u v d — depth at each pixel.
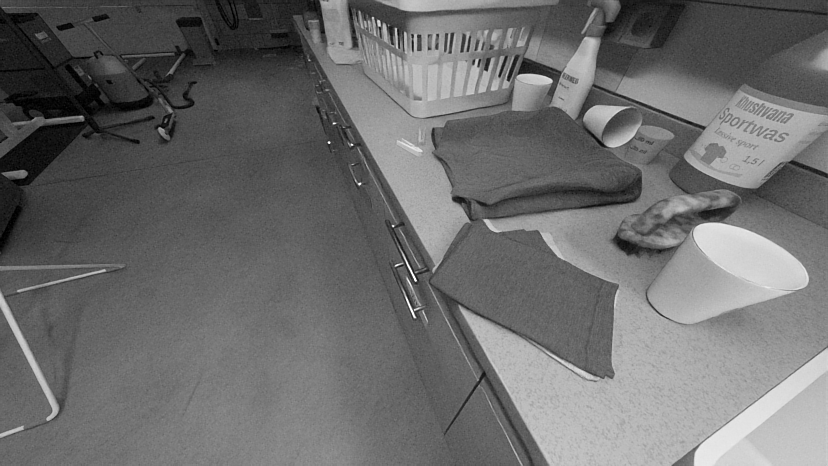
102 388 1.039
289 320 1.243
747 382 0.266
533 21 0.621
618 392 0.257
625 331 0.300
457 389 0.544
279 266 1.457
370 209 1.029
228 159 2.201
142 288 1.347
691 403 0.252
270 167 2.131
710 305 0.266
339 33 1.105
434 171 0.518
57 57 2.467
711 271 0.248
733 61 0.471
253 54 4.490
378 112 0.710
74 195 1.842
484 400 0.411
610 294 0.322
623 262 0.369
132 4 3.920
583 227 0.416
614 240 0.398
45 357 1.114
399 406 1.013
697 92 0.523
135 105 2.796
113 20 3.953
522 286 0.319
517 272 0.333
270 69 3.932
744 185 0.423
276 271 1.434
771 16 0.423
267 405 1.008
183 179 1.996
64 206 1.762
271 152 2.293
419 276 0.584
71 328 1.200
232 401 1.015
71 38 3.920
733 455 0.466
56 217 1.689
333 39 1.138
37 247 1.518
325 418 0.983
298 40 4.956
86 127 2.540
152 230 1.627
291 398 1.025
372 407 1.009
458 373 0.505
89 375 1.069
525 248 0.360
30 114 2.512
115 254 1.494
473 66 0.878
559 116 0.568
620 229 0.367
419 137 0.594
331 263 1.478
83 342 1.158
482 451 0.497
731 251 0.287
